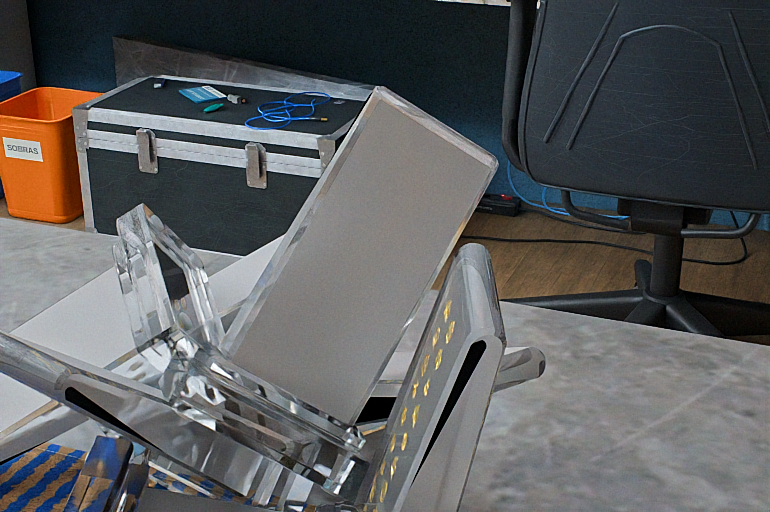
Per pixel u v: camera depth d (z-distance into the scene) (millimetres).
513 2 2116
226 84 2942
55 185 2953
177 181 2734
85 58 3485
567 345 781
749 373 748
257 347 525
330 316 532
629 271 2742
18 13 3404
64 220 3000
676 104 1823
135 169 2763
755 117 1804
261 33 3253
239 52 3298
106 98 2839
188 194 2736
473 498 629
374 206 534
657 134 1852
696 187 1870
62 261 904
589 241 2884
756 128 1811
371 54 3160
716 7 1747
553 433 686
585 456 664
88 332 615
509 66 2145
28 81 3486
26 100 3090
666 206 1931
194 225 2762
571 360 763
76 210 3025
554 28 1868
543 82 1913
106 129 2751
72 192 2992
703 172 1855
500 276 2719
